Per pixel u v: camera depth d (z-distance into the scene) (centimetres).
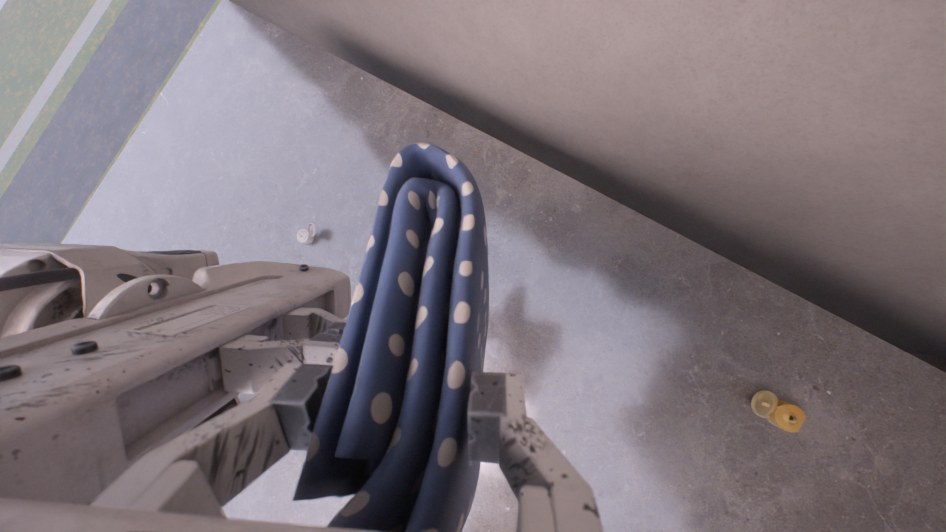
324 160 58.7
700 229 84.9
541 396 46.0
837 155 45.5
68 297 16.1
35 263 15.1
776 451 39.8
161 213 64.7
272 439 8.3
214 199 62.5
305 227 57.6
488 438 8.1
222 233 61.0
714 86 46.7
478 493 45.9
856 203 50.8
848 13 31.8
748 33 38.2
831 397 39.5
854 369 39.4
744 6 36.1
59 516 5.0
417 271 11.2
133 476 6.3
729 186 63.9
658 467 42.0
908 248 52.9
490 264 50.1
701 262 44.3
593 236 47.6
